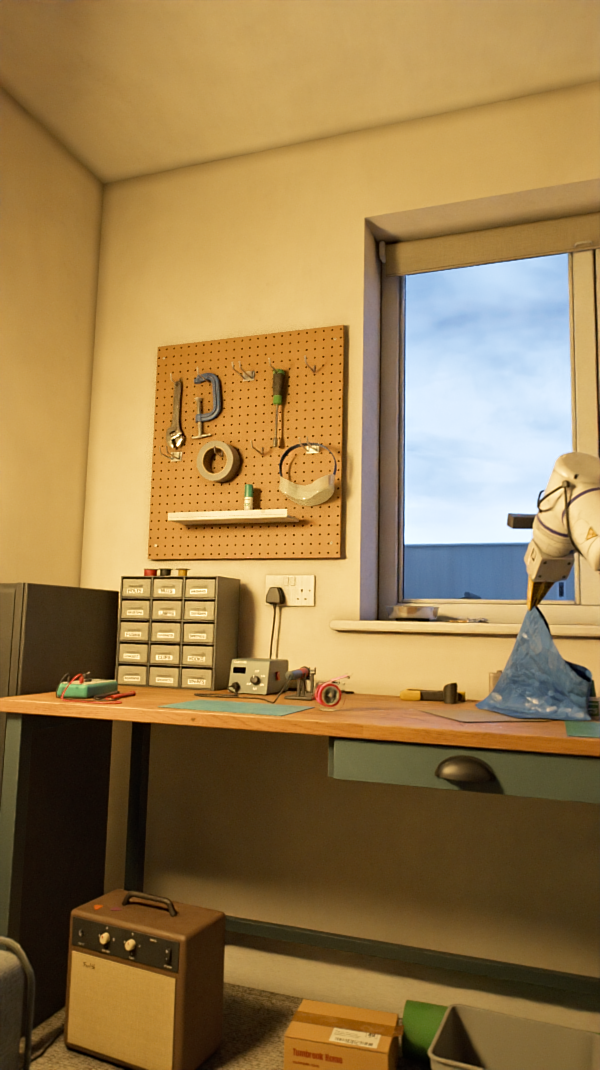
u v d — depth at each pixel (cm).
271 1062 165.5
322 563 208.5
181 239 237.9
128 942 161.7
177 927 162.9
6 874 160.8
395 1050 162.6
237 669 191.4
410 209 212.7
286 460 213.5
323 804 200.1
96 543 234.6
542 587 149.1
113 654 210.0
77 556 233.7
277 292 223.9
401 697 182.4
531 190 202.1
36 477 216.5
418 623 194.2
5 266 206.3
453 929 185.2
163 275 238.6
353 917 193.7
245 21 182.1
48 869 182.4
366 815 195.8
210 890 207.8
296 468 212.1
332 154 223.4
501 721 143.0
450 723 139.8
